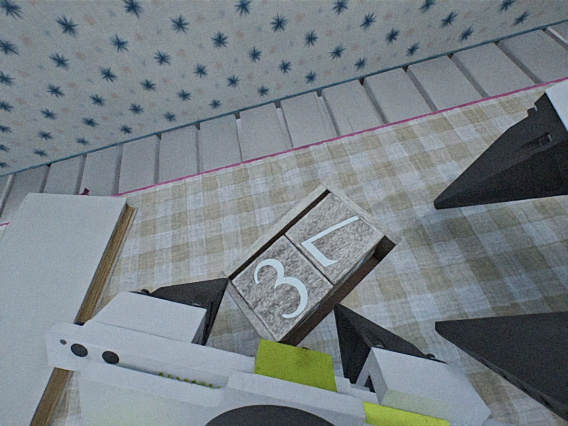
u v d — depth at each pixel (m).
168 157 0.348
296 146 0.318
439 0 0.278
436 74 0.328
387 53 0.323
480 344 0.097
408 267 0.233
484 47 0.334
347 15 0.275
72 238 0.280
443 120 0.295
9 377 0.226
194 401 0.081
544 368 0.078
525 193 0.134
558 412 0.081
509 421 0.179
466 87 0.311
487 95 0.304
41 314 0.247
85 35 0.249
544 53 0.312
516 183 0.132
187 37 0.266
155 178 0.340
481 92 0.311
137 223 0.308
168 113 0.345
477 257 0.227
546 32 0.333
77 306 0.244
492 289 0.215
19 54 0.253
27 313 0.250
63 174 0.370
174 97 0.325
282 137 0.328
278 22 0.269
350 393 0.093
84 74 0.281
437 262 0.231
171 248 0.285
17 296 0.261
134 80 0.296
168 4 0.238
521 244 0.225
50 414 0.228
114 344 0.092
